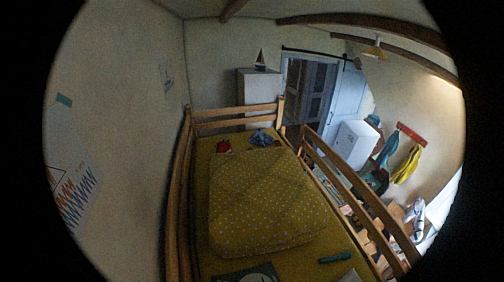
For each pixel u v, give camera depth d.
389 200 1.208
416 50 0.495
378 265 0.541
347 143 2.244
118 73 0.286
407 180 0.985
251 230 0.400
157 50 0.587
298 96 3.784
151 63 0.530
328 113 2.296
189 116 1.205
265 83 1.346
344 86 2.083
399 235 0.284
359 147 2.065
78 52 0.111
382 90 1.300
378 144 2.462
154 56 0.557
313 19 0.826
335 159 0.766
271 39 1.480
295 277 0.382
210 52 1.390
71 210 0.075
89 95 0.173
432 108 0.663
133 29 0.320
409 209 0.862
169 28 0.737
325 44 1.659
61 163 0.083
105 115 0.237
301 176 0.613
